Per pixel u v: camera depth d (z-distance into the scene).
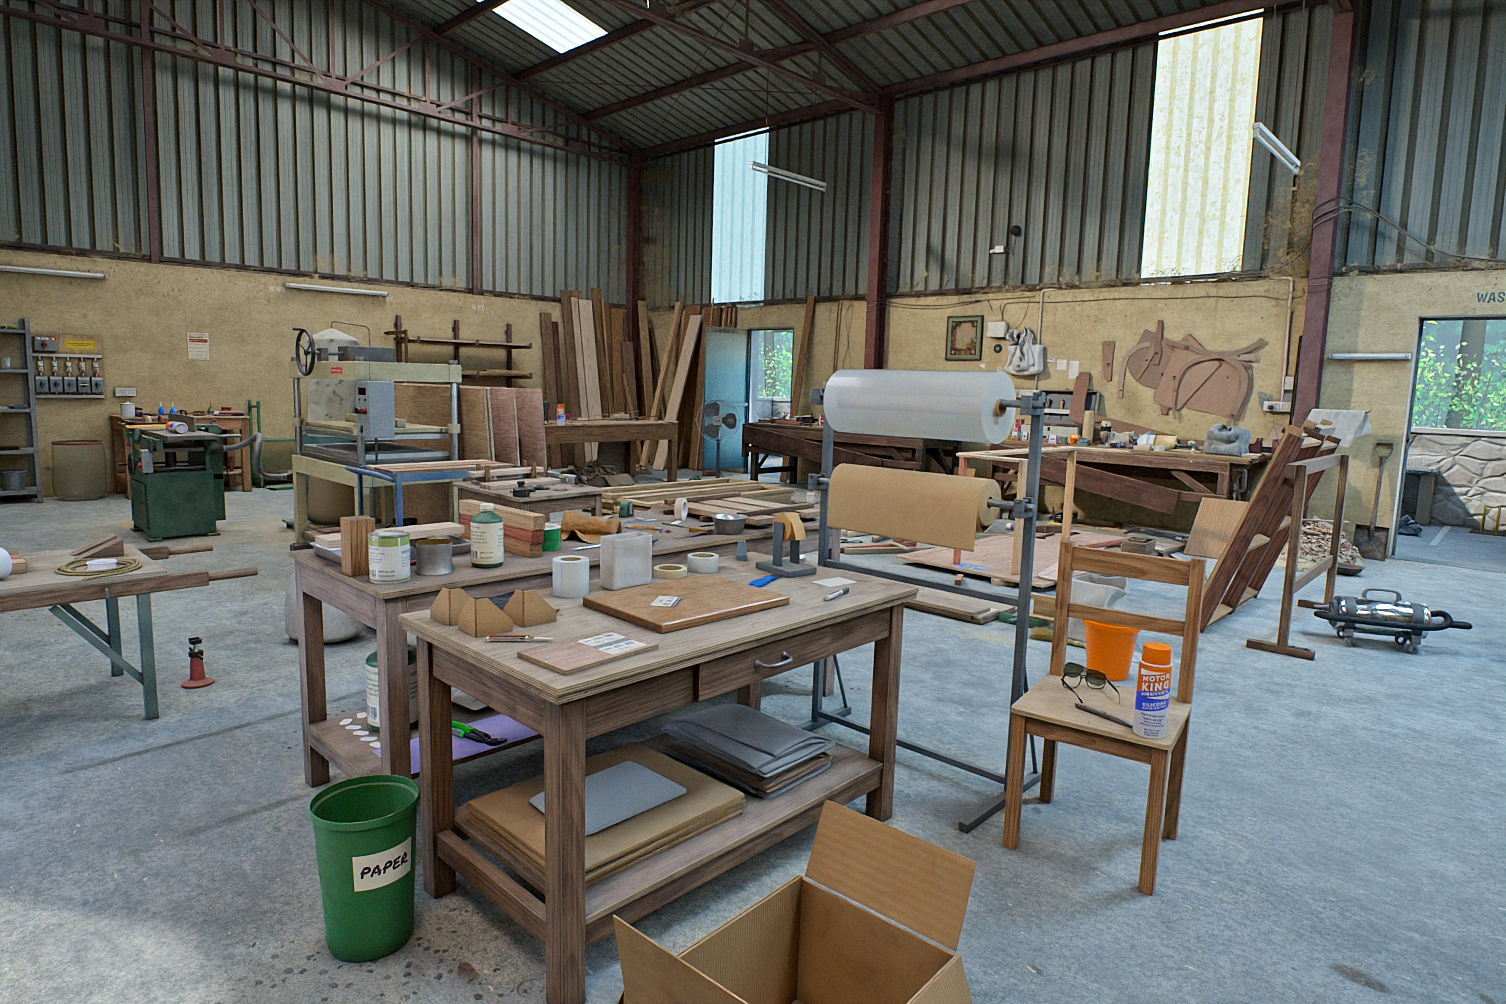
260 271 9.914
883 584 2.615
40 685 3.540
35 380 8.364
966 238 10.075
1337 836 2.625
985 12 8.674
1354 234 7.461
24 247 8.275
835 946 1.779
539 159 12.371
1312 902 2.274
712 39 8.257
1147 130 8.592
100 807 2.577
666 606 2.192
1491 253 6.846
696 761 2.551
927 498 2.811
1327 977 1.973
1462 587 6.274
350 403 6.861
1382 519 7.397
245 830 2.484
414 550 2.598
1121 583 4.793
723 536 3.184
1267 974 1.982
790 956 1.829
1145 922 2.176
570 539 3.035
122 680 3.635
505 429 6.365
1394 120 7.196
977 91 9.835
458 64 11.329
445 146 11.332
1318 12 7.506
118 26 8.646
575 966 1.807
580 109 12.618
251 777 2.811
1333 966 2.013
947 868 1.650
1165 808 2.594
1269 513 5.113
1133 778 3.003
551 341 12.655
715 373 12.095
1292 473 4.383
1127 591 4.644
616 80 11.556
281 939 2.009
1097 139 8.940
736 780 2.438
